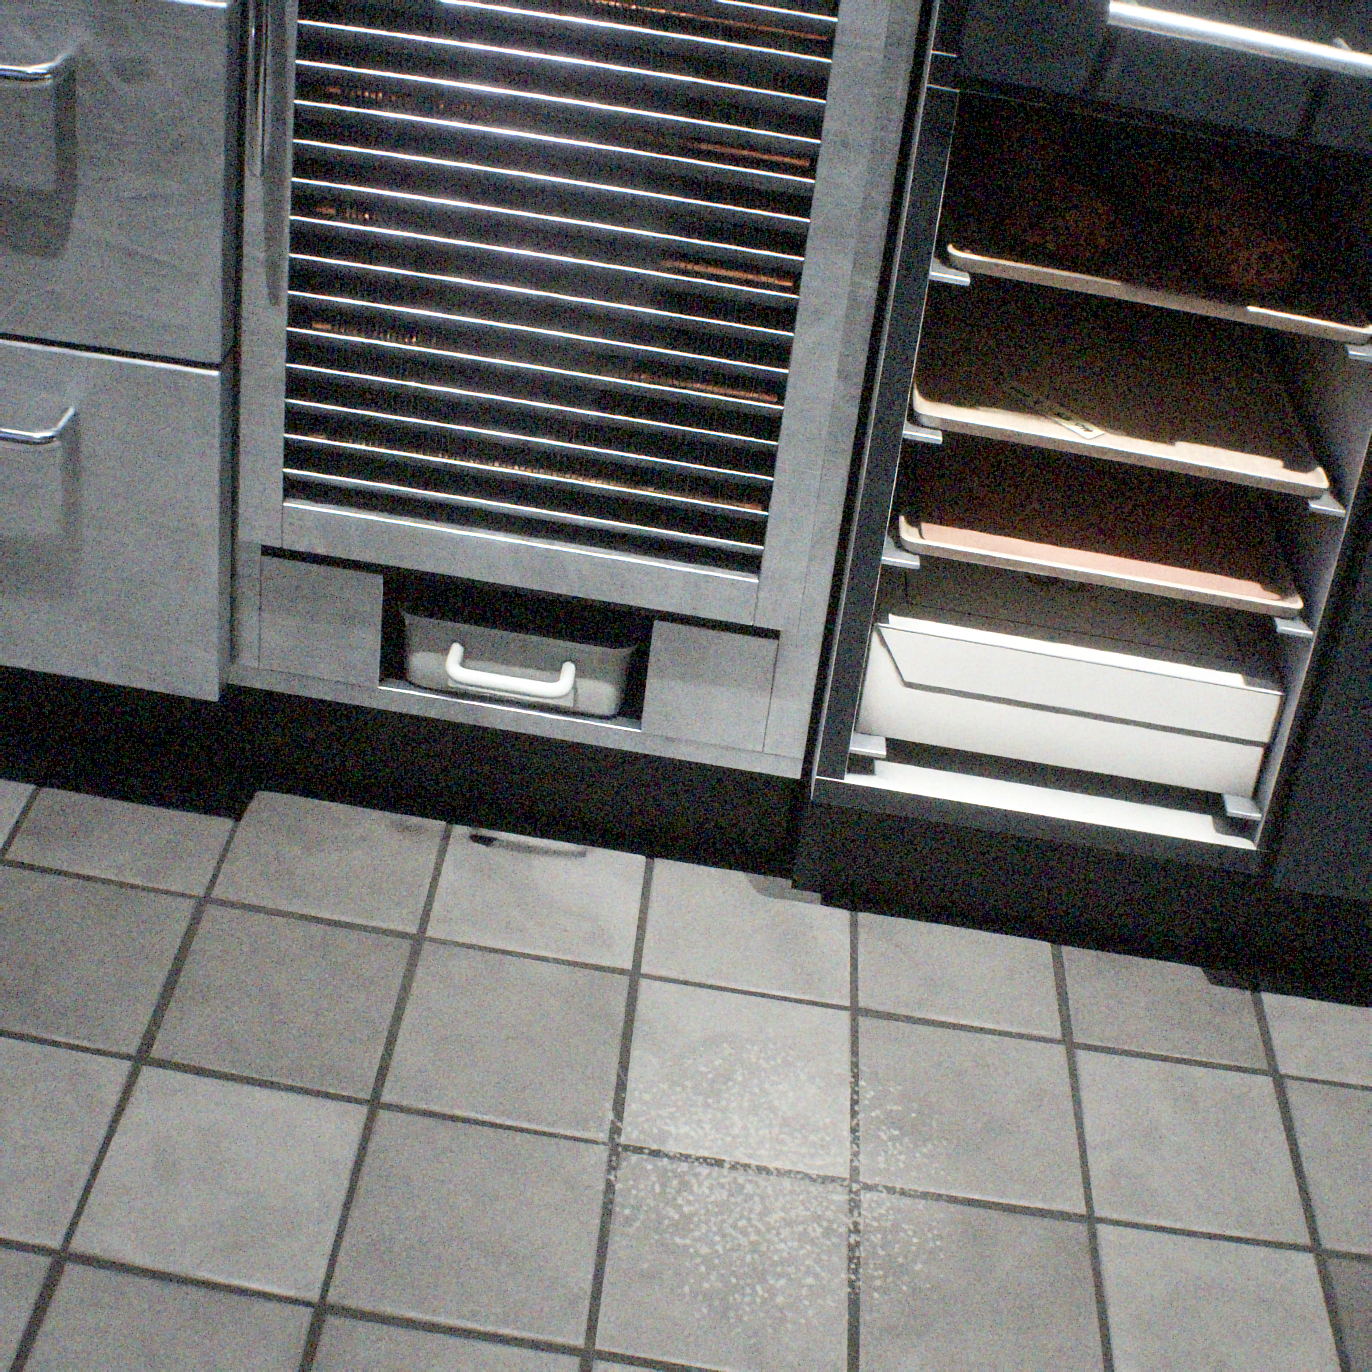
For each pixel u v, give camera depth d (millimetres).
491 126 1221
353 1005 1294
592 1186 1193
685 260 1260
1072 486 1389
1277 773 1328
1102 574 1285
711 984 1362
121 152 1171
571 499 1364
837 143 1157
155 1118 1185
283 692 1385
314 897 1376
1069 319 1433
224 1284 1094
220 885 1372
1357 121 1106
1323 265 1303
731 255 1203
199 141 1164
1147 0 1086
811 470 1253
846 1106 1280
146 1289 1080
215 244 1194
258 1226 1129
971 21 1101
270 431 1269
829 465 1274
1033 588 1394
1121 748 1354
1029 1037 1361
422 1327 1091
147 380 1238
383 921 1366
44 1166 1141
